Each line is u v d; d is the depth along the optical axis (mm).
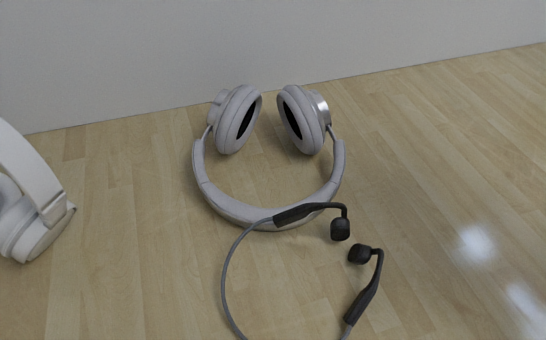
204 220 400
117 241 380
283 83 565
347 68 585
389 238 389
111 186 431
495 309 339
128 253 371
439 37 601
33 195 289
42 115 476
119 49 449
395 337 320
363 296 317
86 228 390
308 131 417
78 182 434
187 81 509
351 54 568
